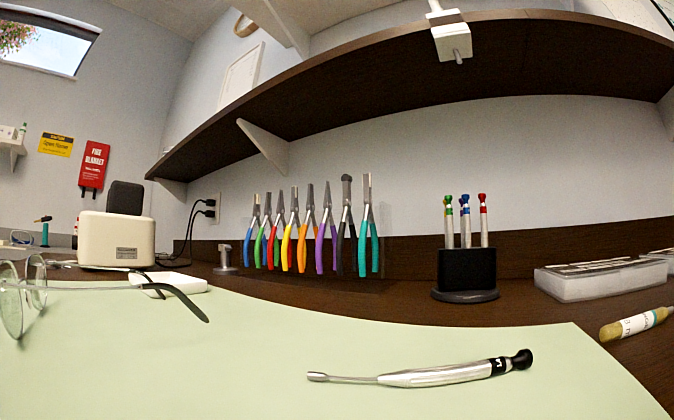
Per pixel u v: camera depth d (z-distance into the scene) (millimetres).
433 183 393
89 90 723
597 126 217
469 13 183
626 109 163
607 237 200
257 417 58
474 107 356
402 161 426
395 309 213
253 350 114
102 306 125
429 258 368
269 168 611
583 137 239
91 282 188
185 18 1097
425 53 260
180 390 63
